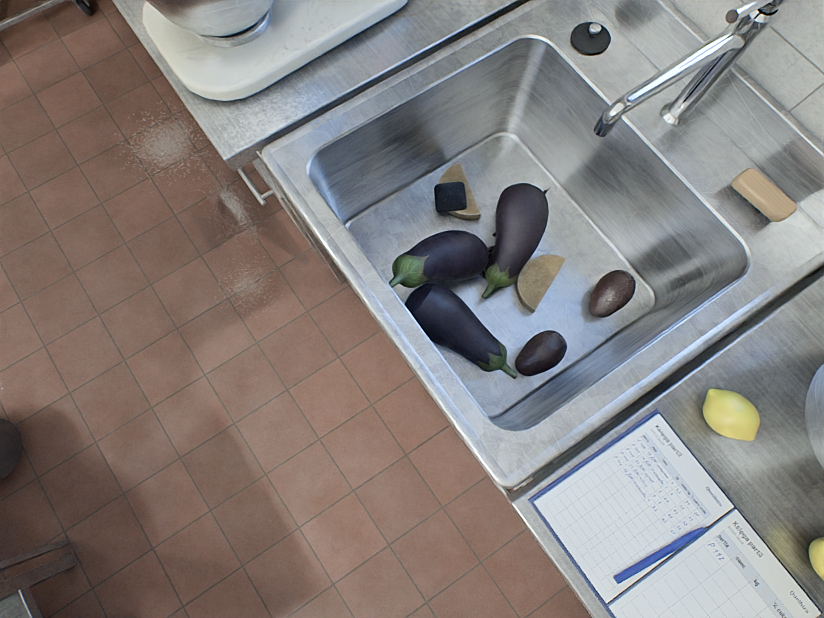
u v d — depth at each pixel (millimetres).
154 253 1643
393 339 658
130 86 1817
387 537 1413
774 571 575
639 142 751
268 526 1421
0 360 1549
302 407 1510
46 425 1497
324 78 766
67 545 1408
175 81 765
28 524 1423
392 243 985
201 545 1408
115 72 1833
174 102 1798
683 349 655
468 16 797
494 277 908
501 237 911
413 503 1437
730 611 564
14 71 1834
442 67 773
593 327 939
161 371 1539
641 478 602
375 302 671
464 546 1406
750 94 667
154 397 1518
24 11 1735
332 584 1381
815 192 673
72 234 1662
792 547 590
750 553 580
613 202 898
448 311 834
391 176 945
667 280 899
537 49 815
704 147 735
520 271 924
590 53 776
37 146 1751
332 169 805
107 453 1475
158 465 1465
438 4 803
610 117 554
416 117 817
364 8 752
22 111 1789
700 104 744
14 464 1456
